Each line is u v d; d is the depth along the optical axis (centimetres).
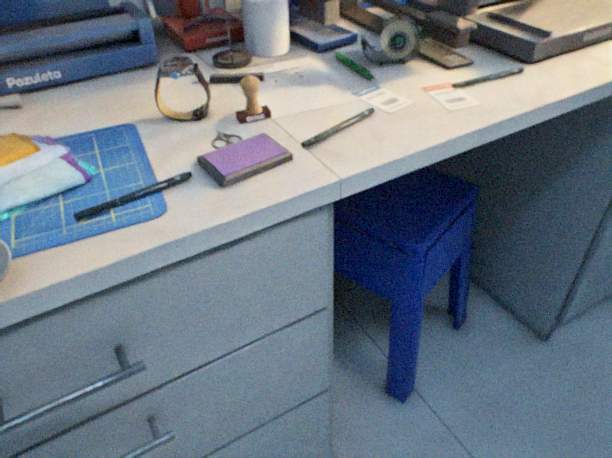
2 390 51.9
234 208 54.8
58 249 50.4
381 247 107.3
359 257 114.1
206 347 64.9
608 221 113.8
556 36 81.8
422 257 104.6
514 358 138.8
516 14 90.9
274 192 57.0
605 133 105.0
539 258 133.2
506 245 142.4
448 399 129.7
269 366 74.8
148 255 50.5
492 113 70.2
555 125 114.8
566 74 79.7
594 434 121.4
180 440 73.5
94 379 57.8
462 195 114.2
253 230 56.0
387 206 111.8
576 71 80.5
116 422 63.9
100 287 49.6
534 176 125.1
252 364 72.3
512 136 126.7
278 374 77.3
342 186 59.6
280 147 62.2
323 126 68.7
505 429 123.0
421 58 86.5
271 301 66.5
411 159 63.4
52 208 55.3
